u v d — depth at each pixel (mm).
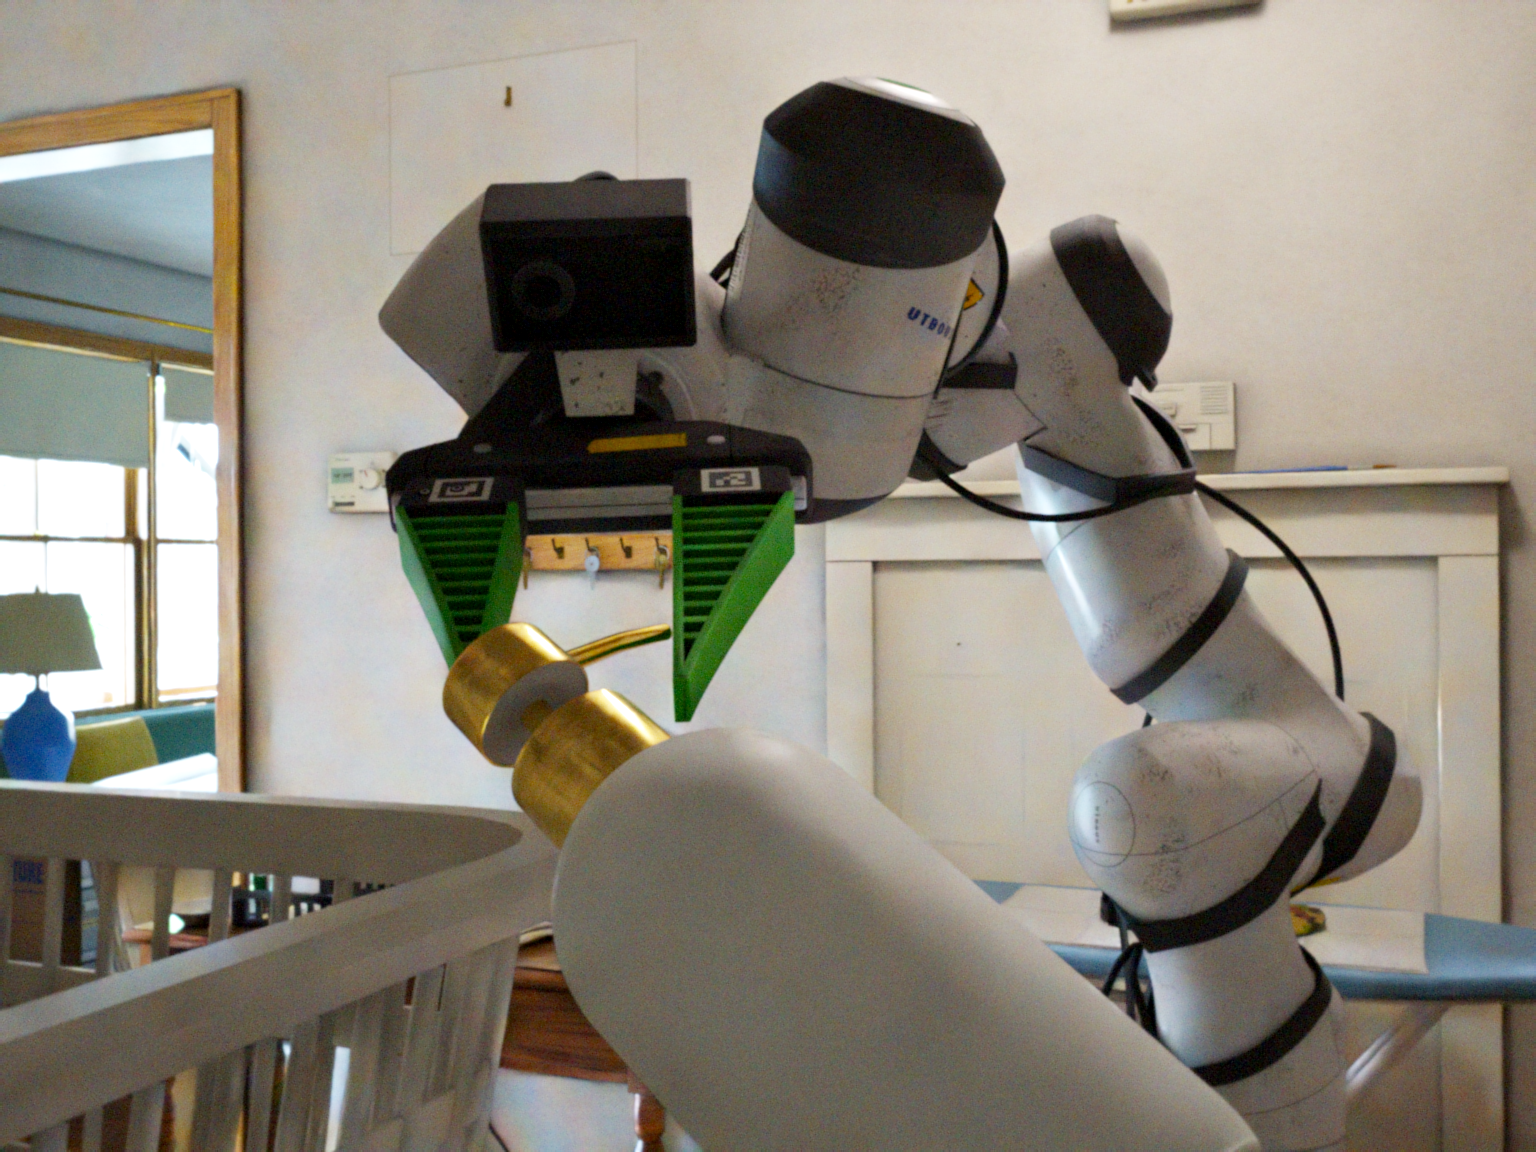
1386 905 2061
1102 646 1004
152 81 2846
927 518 2276
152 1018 332
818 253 614
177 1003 340
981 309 848
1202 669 995
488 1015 517
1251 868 895
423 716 2633
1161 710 1035
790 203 614
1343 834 929
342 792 2694
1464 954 1745
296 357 2729
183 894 3141
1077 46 2228
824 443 642
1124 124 2204
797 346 629
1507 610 2025
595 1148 2514
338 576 2697
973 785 2265
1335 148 2101
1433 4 2056
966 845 2269
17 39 2966
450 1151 488
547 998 2161
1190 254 2171
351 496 2658
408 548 466
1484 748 2006
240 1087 388
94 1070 316
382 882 590
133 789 656
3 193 4731
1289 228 2123
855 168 597
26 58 2958
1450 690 2021
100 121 2874
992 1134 264
